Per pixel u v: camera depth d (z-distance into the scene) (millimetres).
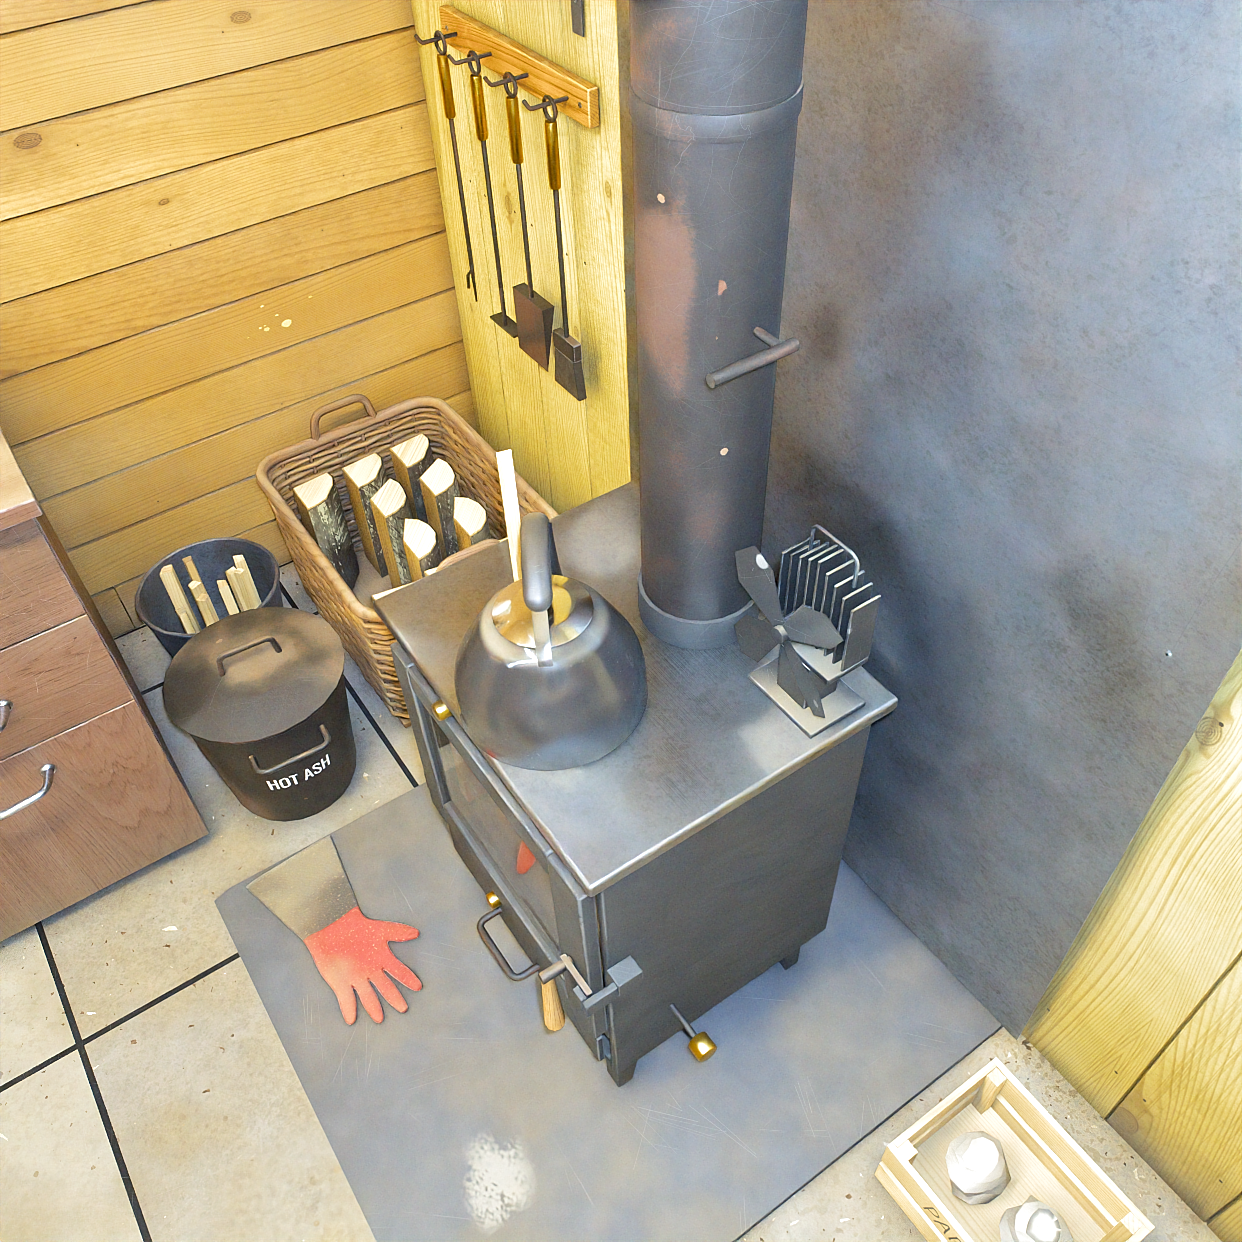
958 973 1537
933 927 1539
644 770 1079
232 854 1773
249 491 2089
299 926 1660
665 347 929
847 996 1563
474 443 2017
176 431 1929
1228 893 1083
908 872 1531
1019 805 1250
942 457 1105
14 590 1315
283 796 1743
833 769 1187
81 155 1585
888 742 1426
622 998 1237
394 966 1607
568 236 1620
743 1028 1537
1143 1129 1382
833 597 1003
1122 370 884
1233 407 817
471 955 1626
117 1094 1516
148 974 1636
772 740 1098
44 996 1618
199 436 1960
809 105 1047
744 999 1565
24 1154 1466
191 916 1700
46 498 1871
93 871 1669
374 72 1751
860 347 1136
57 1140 1477
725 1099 1471
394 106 1802
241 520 2118
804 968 1594
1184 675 967
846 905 1660
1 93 1485
